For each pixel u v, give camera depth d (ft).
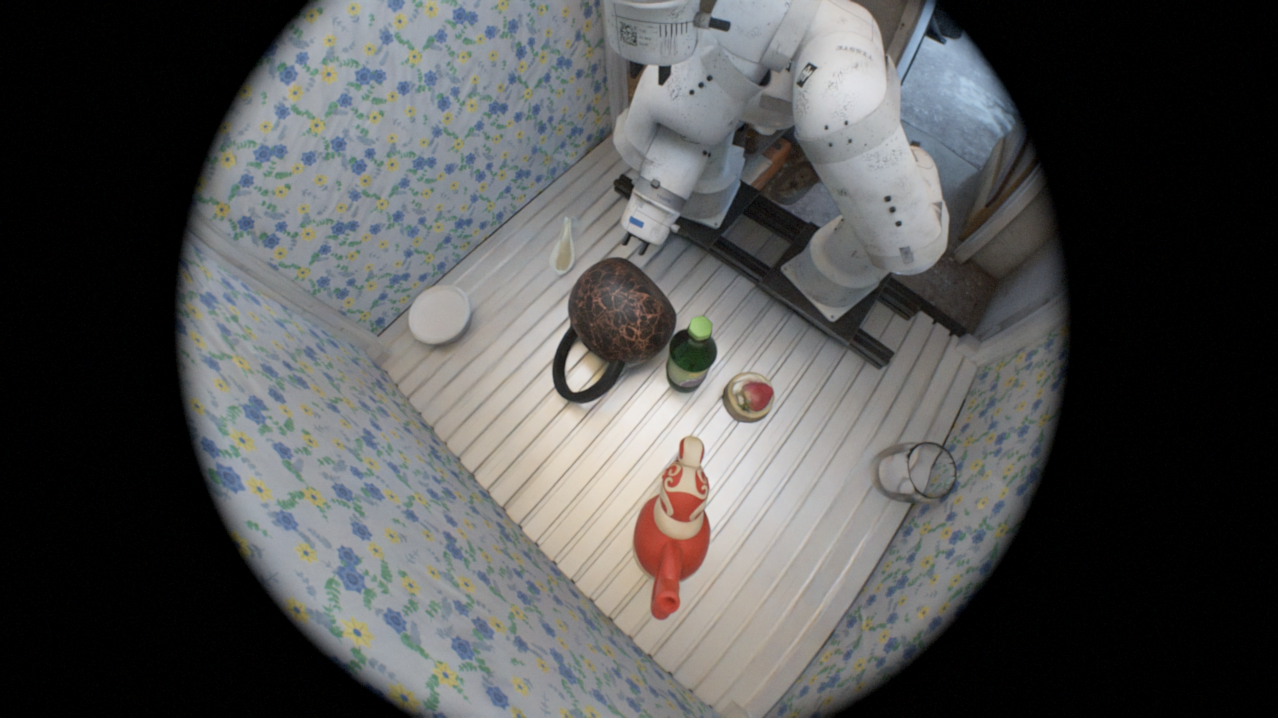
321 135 1.427
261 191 1.357
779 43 1.062
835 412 2.009
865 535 1.788
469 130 1.984
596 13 2.096
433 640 0.743
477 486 1.900
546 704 0.814
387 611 0.712
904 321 2.189
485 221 2.497
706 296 2.327
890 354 2.014
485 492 1.919
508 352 2.294
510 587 1.250
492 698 0.705
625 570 1.770
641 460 2.009
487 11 1.630
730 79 1.217
